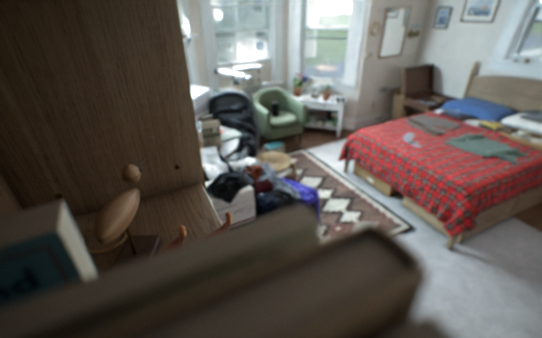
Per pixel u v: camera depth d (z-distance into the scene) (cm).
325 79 448.5
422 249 249.0
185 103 47.1
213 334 6.1
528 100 339.3
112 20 38.1
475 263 236.0
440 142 296.0
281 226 10.9
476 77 381.0
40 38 35.8
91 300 8.4
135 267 9.4
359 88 435.1
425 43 439.3
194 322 6.4
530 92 336.1
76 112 40.9
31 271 13.7
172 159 50.5
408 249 7.7
